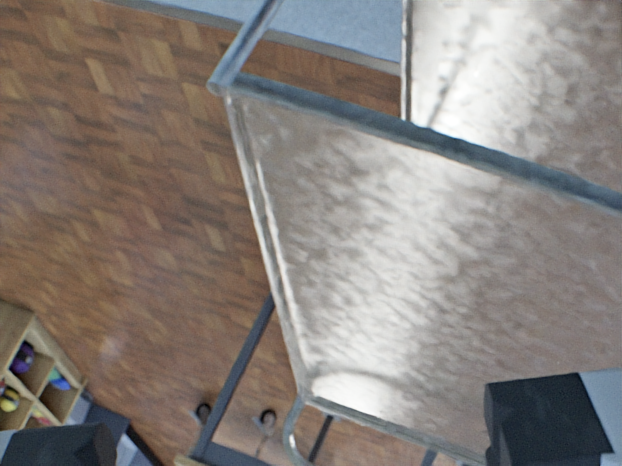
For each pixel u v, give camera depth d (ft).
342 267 4.164
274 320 11.849
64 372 17.219
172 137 8.533
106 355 16.078
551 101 5.166
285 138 3.357
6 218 11.847
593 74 4.840
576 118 5.225
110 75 7.857
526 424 0.300
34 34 7.584
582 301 3.700
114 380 17.425
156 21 6.924
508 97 5.264
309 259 4.203
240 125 3.311
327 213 3.766
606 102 5.009
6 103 8.918
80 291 13.482
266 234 4.050
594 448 0.288
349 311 4.568
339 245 3.984
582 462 0.287
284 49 6.786
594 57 4.718
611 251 3.306
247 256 10.397
